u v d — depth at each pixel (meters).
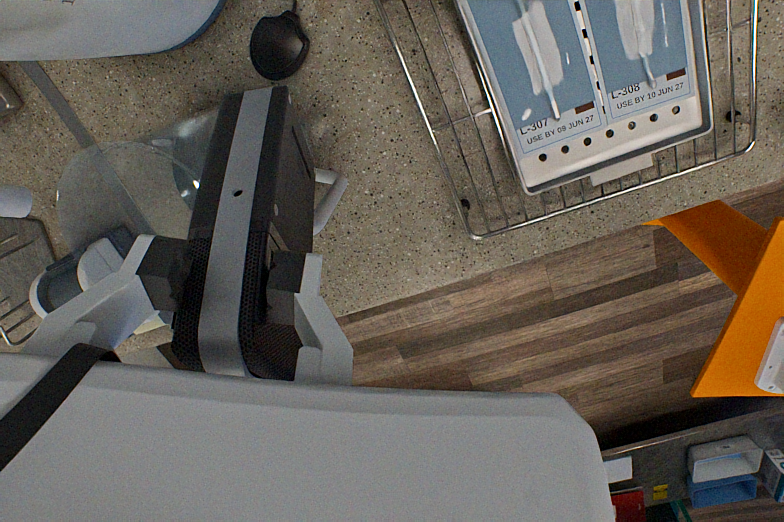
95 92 0.380
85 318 0.090
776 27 0.315
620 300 1.560
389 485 0.074
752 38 0.297
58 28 0.197
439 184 0.415
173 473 0.066
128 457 0.066
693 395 0.615
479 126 0.382
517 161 0.351
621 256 1.460
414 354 1.760
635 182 0.398
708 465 1.765
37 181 0.436
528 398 0.094
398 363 1.793
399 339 1.721
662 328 1.621
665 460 1.783
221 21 0.343
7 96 0.373
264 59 0.345
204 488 0.066
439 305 1.619
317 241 0.456
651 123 0.335
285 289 0.110
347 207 0.433
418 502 0.073
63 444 0.064
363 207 0.432
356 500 0.071
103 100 0.384
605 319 1.611
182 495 0.064
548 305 1.590
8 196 0.162
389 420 0.083
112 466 0.064
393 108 0.379
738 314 0.527
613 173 0.349
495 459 0.082
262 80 0.370
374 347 1.753
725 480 1.745
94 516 0.059
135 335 0.556
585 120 0.338
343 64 0.360
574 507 0.077
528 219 0.397
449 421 0.085
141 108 0.387
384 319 1.671
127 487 0.063
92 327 0.087
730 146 0.370
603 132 0.344
